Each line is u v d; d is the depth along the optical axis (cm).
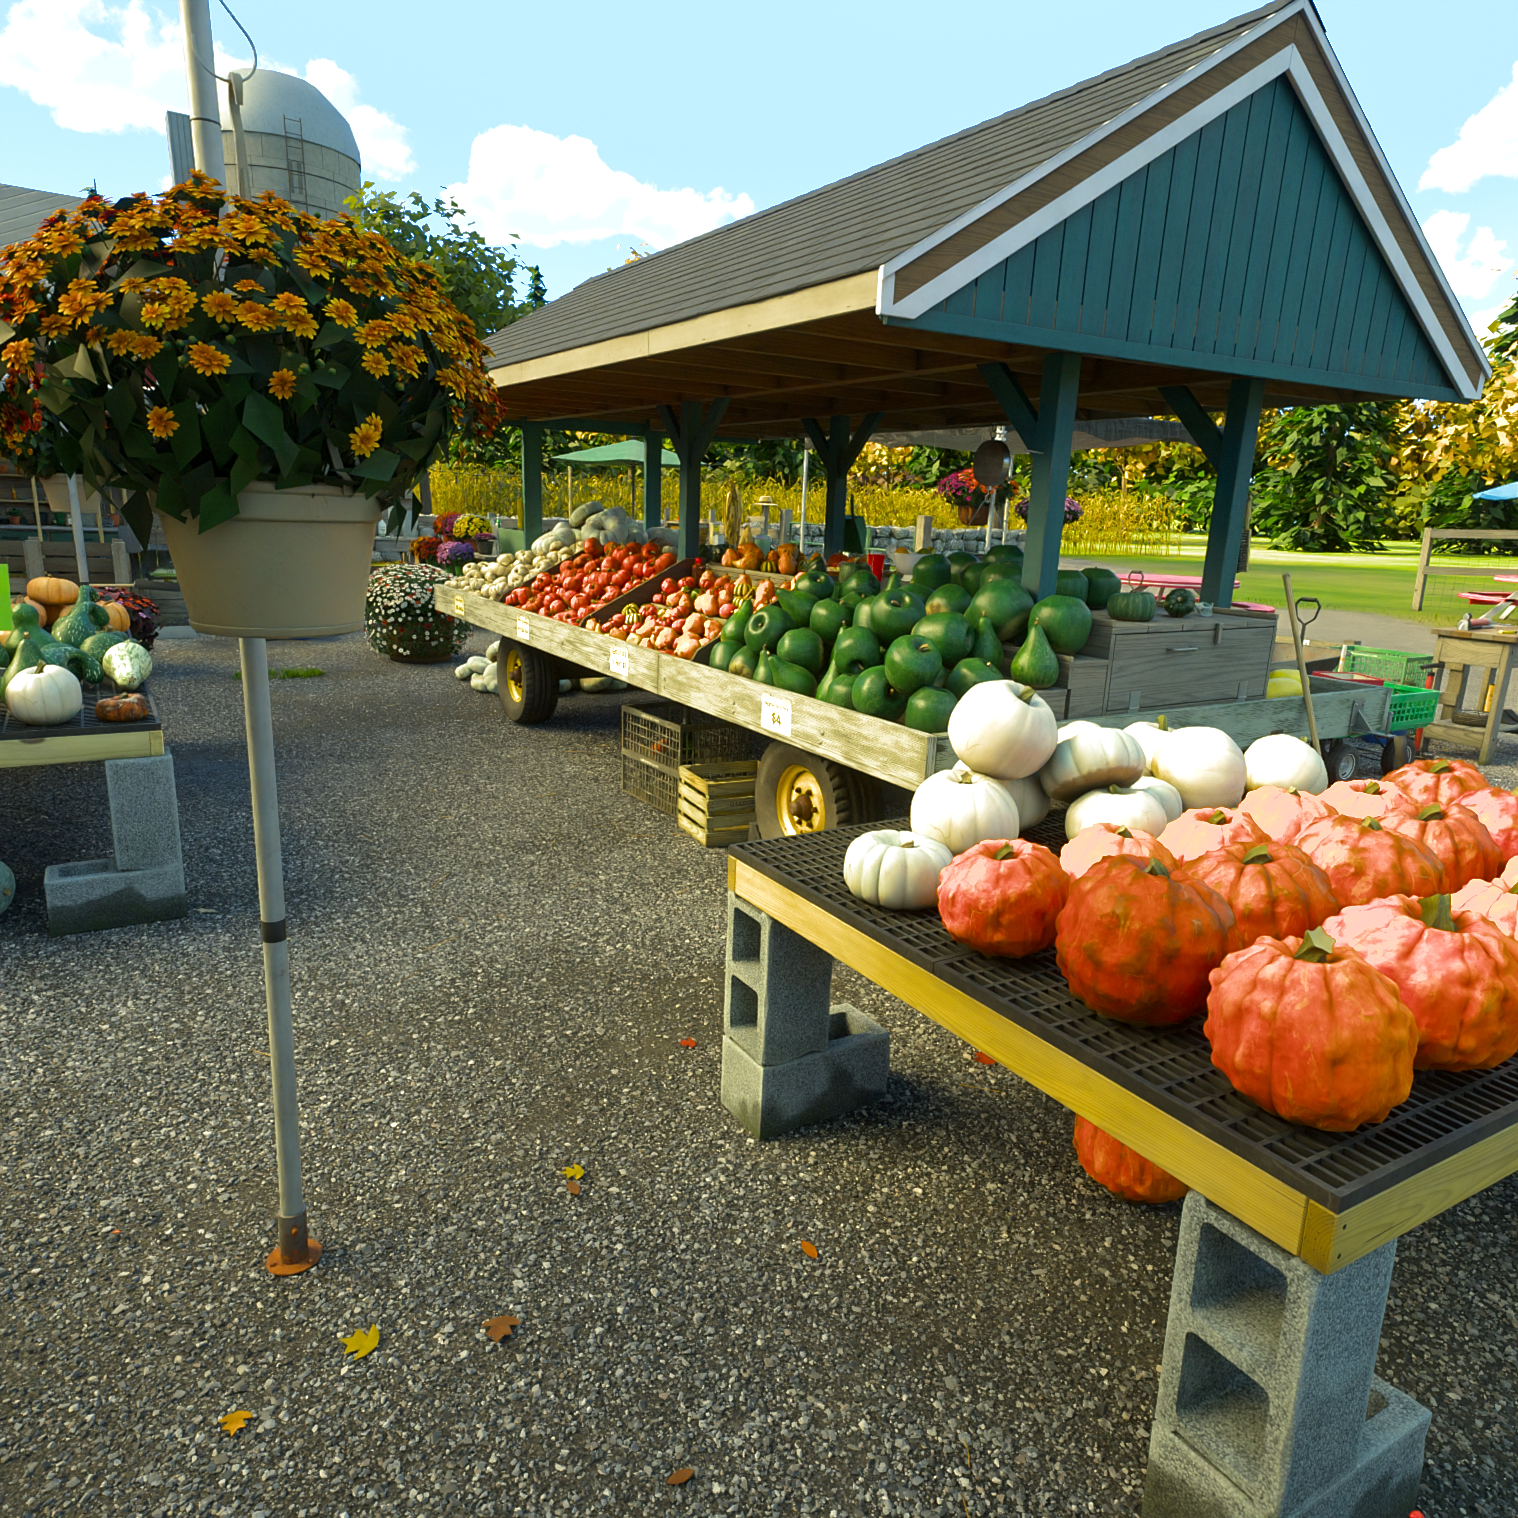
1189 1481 158.3
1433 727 728.5
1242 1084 148.3
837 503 634.7
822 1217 234.2
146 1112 264.9
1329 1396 147.0
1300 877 184.1
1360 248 380.8
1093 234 315.7
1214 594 423.9
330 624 149.4
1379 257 387.4
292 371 123.9
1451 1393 195.4
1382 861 195.1
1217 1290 157.7
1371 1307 148.0
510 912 396.6
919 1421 183.8
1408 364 411.4
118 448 130.6
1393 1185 140.8
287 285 129.5
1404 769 273.9
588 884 427.3
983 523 978.4
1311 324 376.5
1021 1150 261.7
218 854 446.0
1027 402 372.5
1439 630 717.0
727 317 343.7
